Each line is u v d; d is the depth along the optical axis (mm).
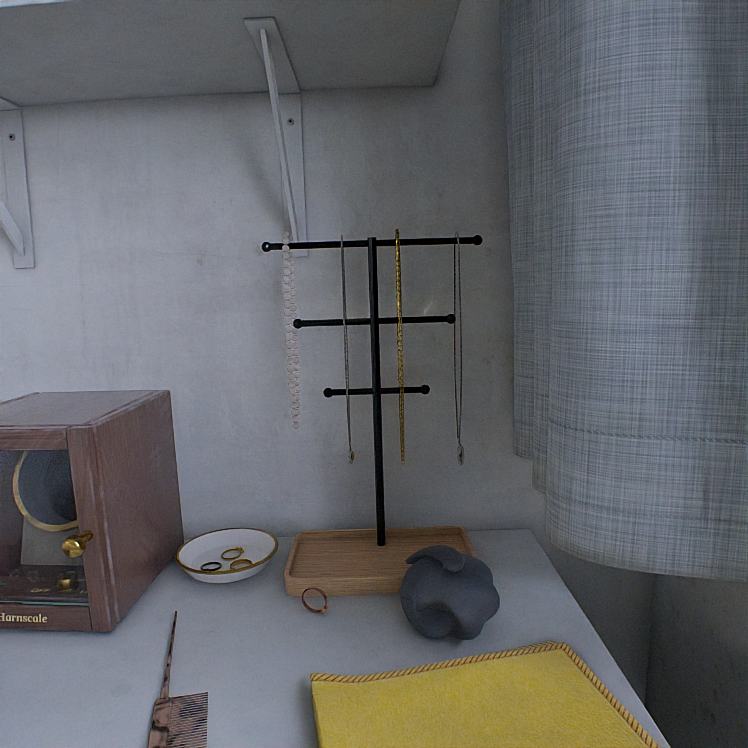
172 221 570
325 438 604
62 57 441
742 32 235
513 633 420
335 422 601
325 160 562
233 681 377
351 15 396
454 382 596
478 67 550
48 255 574
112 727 335
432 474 610
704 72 239
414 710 337
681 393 254
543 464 372
